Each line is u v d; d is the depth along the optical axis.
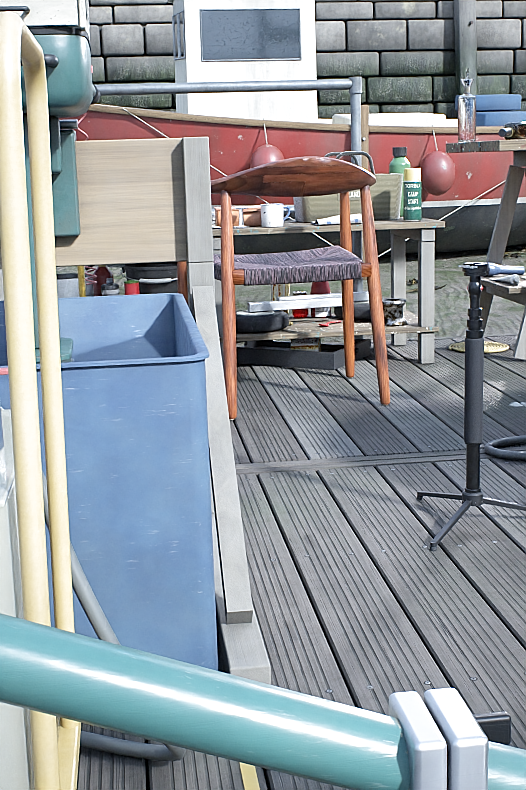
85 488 1.460
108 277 4.158
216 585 1.863
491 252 4.471
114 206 2.127
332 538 2.210
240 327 3.961
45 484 1.238
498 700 1.532
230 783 1.348
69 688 0.531
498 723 0.626
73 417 1.438
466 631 1.759
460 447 2.869
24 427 0.852
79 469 1.453
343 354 4.033
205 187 2.108
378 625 1.791
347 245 3.691
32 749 0.916
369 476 2.634
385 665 1.649
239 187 3.165
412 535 2.214
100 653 0.543
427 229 3.927
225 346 3.225
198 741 0.547
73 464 1.451
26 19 1.748
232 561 1.732
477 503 2.253
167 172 2.126
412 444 2.941
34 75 1.070
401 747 0.566
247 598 1.691
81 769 1.387
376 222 3.977
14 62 0.802
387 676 1.614
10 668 0.526
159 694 0.540
